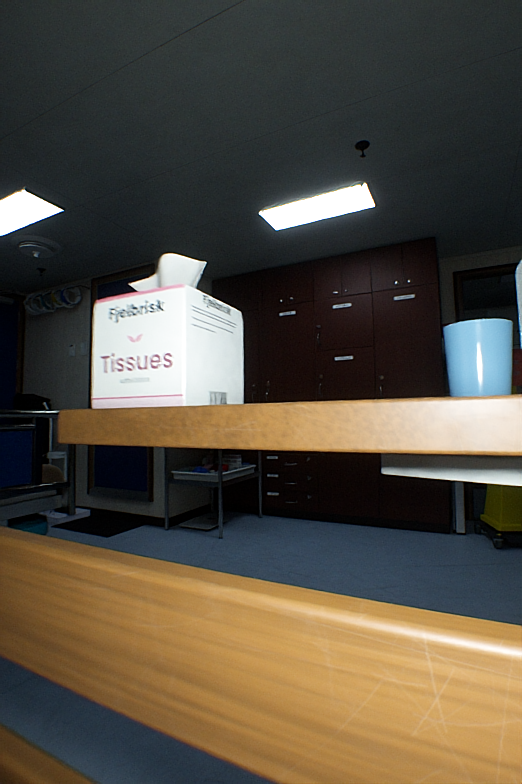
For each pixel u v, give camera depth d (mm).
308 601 172
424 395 2866
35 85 1512
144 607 207
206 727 185
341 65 1460
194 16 1261
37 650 244
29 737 1012
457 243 3050
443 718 140
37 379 3929
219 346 398
